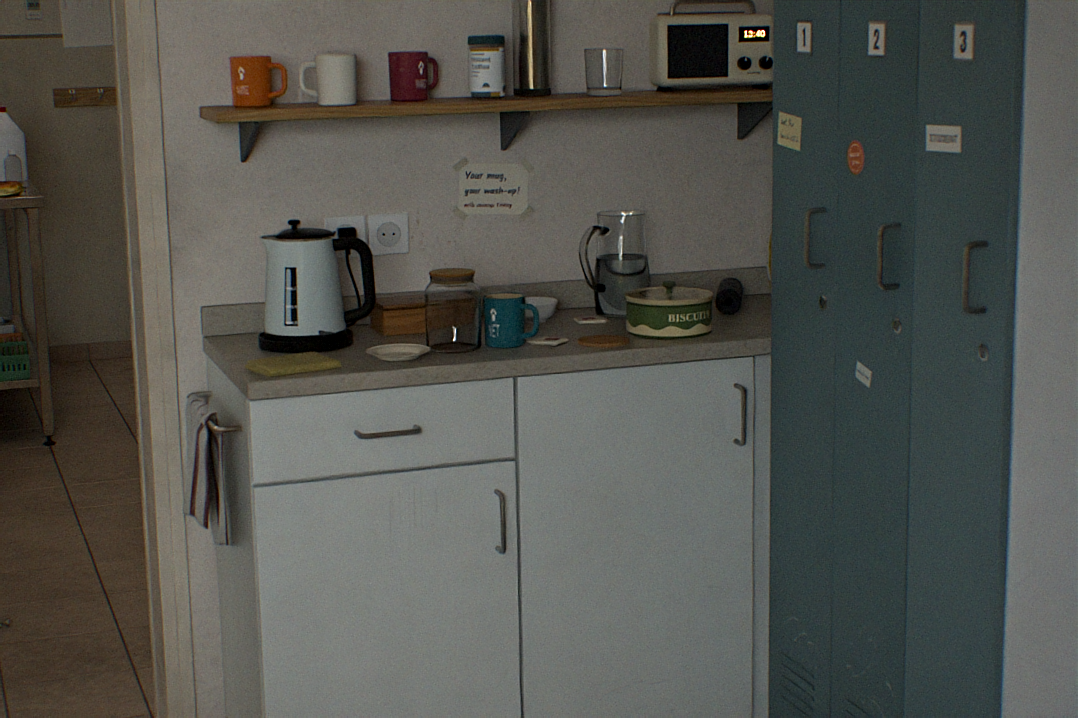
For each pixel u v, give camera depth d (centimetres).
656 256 392.1
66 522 555.2
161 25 348.6
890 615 311.2
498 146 375.7
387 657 335.8
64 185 793.8
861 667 322.5
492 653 342.9
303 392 319.3
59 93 784.8
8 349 682.2
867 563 317.3
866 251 308.7
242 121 337.2
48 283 799.0
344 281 369.8
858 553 320.1
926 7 284.7
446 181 373.3
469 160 374.1
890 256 301.3
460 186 374.3
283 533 324.8
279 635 327.9
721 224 396.0
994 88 269.0
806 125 325.4
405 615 335.5
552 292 382.3
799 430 337.8
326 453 325.0
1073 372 276.8
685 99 366.2
